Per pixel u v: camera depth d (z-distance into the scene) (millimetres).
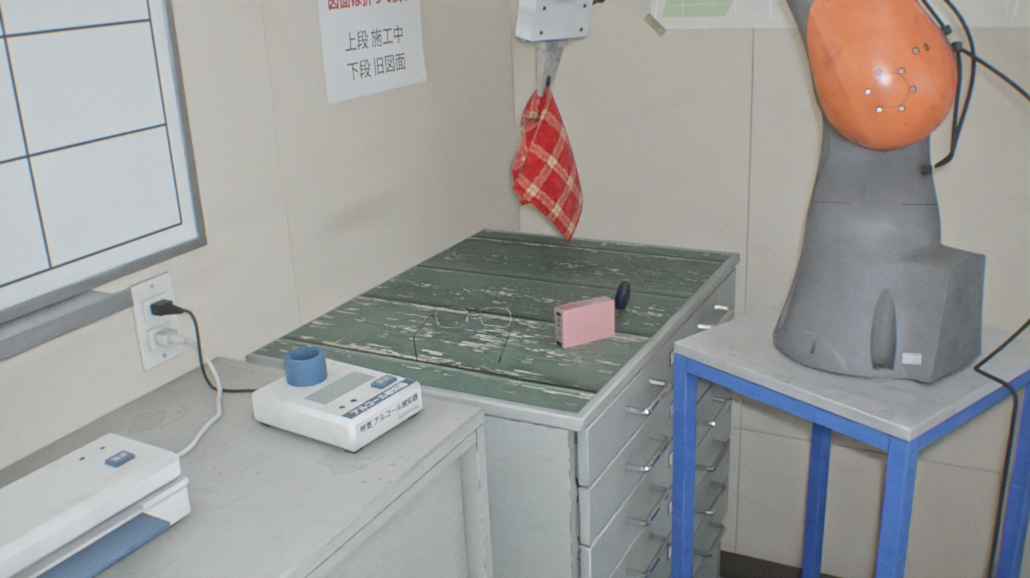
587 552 1290
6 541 814
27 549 819
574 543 1282
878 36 1073
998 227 1754
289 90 1481
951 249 1196
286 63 1467
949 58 1107
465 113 1958
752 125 1909
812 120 1851
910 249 1182
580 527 1282
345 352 1442
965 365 1225
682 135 1982
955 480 1940
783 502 2138
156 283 1280
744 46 1867
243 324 1449
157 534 895
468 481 1228
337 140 1600
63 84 1109
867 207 1192
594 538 1297
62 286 1140
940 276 1147
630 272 1738
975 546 1963
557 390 1282
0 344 992
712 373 1303
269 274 1489
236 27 1365
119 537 883
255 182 1437
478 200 2047
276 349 1466
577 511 1291
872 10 1078
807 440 2066
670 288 1646
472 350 1427
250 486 1042
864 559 2089
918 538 2016
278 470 1073
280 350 1462
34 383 1136
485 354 1410
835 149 1252
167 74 1246
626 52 1982
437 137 1874
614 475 1339
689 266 1755
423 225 1866
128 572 898
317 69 1534
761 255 1984
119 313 1239
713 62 1905
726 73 1900
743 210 1972
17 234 1078
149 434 1171
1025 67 1652
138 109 1211
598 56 2013
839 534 2099
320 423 1108
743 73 1885
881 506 2032
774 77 1859
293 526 963
